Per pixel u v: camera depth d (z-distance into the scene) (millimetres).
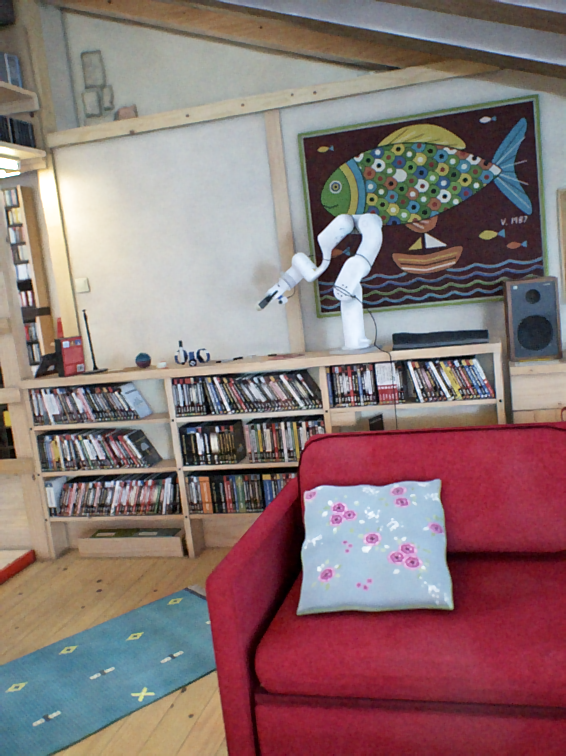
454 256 3767
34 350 5423
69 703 2455
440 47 3147
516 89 3579
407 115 3699
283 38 3861
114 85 4456
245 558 1974
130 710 2374
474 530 2169
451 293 3802
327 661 1805
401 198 3785
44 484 3799
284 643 1863
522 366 3340
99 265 4300
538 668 1673
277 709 1866
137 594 3286
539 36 2969
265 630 2045
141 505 3673
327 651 1817
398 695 1778
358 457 2274
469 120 3639
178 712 2344
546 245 3638
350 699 1822
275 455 3450
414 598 1916
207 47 4274
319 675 1808
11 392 3706
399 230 3815
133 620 3018
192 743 2178
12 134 4037
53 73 4323
